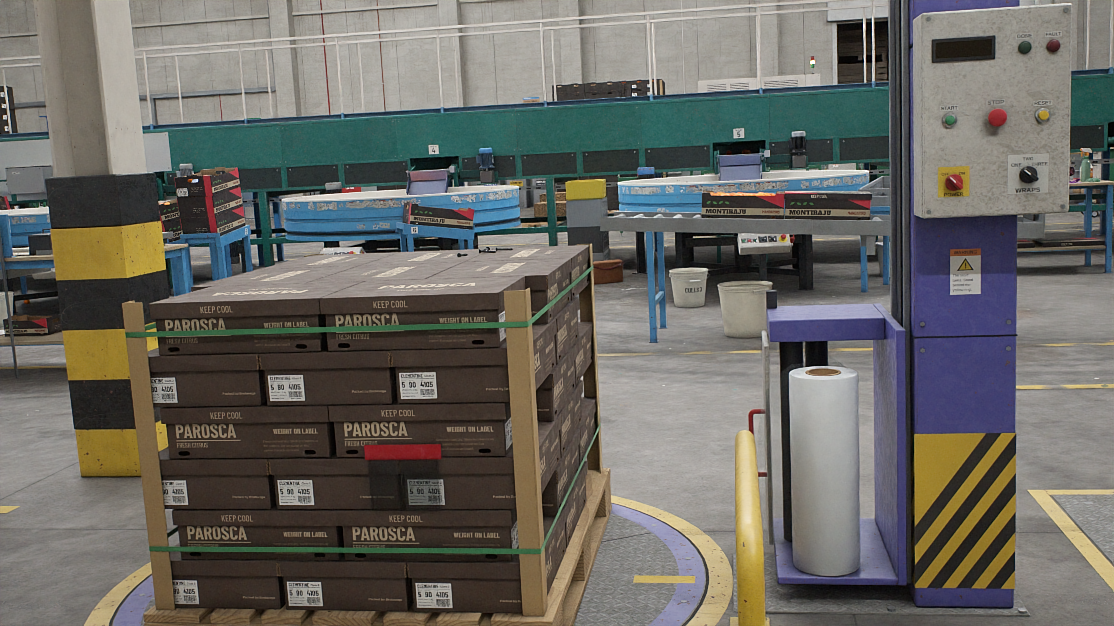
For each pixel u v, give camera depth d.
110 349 4.283
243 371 2.519
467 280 2.660
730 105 10.353
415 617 2.517
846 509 2.781
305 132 11.026
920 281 2.641
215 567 2.601
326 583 2.568
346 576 2.551
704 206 6.727
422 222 8.422
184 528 2.603
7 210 10.734
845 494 2.774
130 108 4.330
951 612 2.729
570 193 10.078
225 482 2.568
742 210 6.684
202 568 2.606
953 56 2.436
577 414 3.165
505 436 2.456
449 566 2.508
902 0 2.598
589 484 3.456
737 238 8.331
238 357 2.509
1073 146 9.950
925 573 2.747
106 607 3.047
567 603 2.850
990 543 2.711
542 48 12.537
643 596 2.924
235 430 2.544
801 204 6.603
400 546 2.526
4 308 9.089
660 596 2.918
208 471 2.564
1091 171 9.216
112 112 4.203
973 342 2.644
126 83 4.307
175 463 2.574
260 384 2.525
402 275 2.855
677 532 3.396
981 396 2.660
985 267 2.613
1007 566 2.713
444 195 8.851
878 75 24.930
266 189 11.181
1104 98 9.846
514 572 2.486
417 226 8.397
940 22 2.433
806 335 2.911
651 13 12.286
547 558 2.576
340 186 10.840
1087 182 8.865
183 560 2.612
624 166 10.596
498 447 2.453
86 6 4.235
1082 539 3.177
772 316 2.985
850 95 10.174
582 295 3.529
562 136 10.639
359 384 2.480
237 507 2.573
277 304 2.475
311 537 2.557
